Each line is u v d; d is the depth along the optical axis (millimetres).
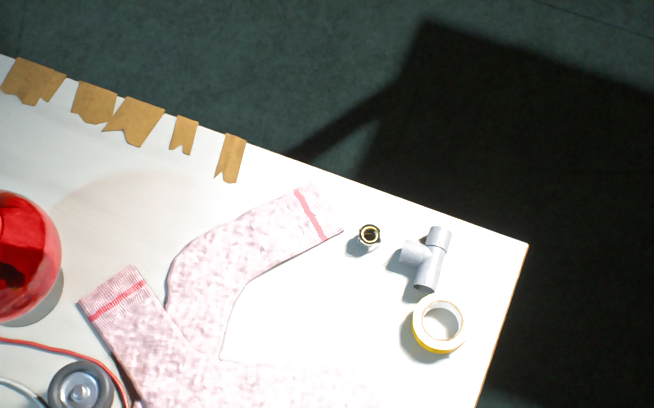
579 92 2072
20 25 2139
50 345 955
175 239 999
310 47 2116
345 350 953
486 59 2104
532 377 1829
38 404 929
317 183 1024
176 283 975
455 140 2026
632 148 2019
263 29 2135
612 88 2076
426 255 968
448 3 2161
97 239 999
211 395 927
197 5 2159
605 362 1840
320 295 975
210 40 2123
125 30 2134
